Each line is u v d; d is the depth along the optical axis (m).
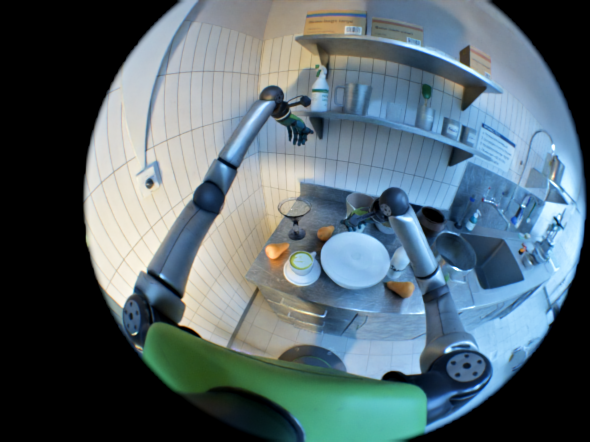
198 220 0.253
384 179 0.960
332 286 0.573
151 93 0.162
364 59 0.621
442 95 0.621
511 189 0.718
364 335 0.787
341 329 0.754
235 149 0.338
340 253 0.625
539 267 0.423
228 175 0.337
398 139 0.820
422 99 0.669
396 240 0.815
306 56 0.654
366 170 0.956
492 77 0.413
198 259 0.584
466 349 0.097
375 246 0.669
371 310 0.489
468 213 0.927
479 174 0.769
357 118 0.572
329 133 0.884
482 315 0.540
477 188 0.819
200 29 0.187
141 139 0.202
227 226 0.829
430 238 0.814
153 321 0.054
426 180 0.900
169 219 0.408
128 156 0.167
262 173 1.112
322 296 0.531
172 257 0.159
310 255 0.602
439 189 0.907
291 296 0.526
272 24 0.520
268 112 0.369
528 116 0.389
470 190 0.842
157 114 0.246
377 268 0.571
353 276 0.537
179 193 0.458
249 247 1.098
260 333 0.905
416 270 0.367
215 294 0.687
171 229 0.191
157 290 0.096
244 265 1.036
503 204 0.799
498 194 0.780
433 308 0.267
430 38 0.442
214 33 0.271
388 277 0.619
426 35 0.438
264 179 1.135
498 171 0.711
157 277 0.113
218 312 0.681
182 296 0.150
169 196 0.403
